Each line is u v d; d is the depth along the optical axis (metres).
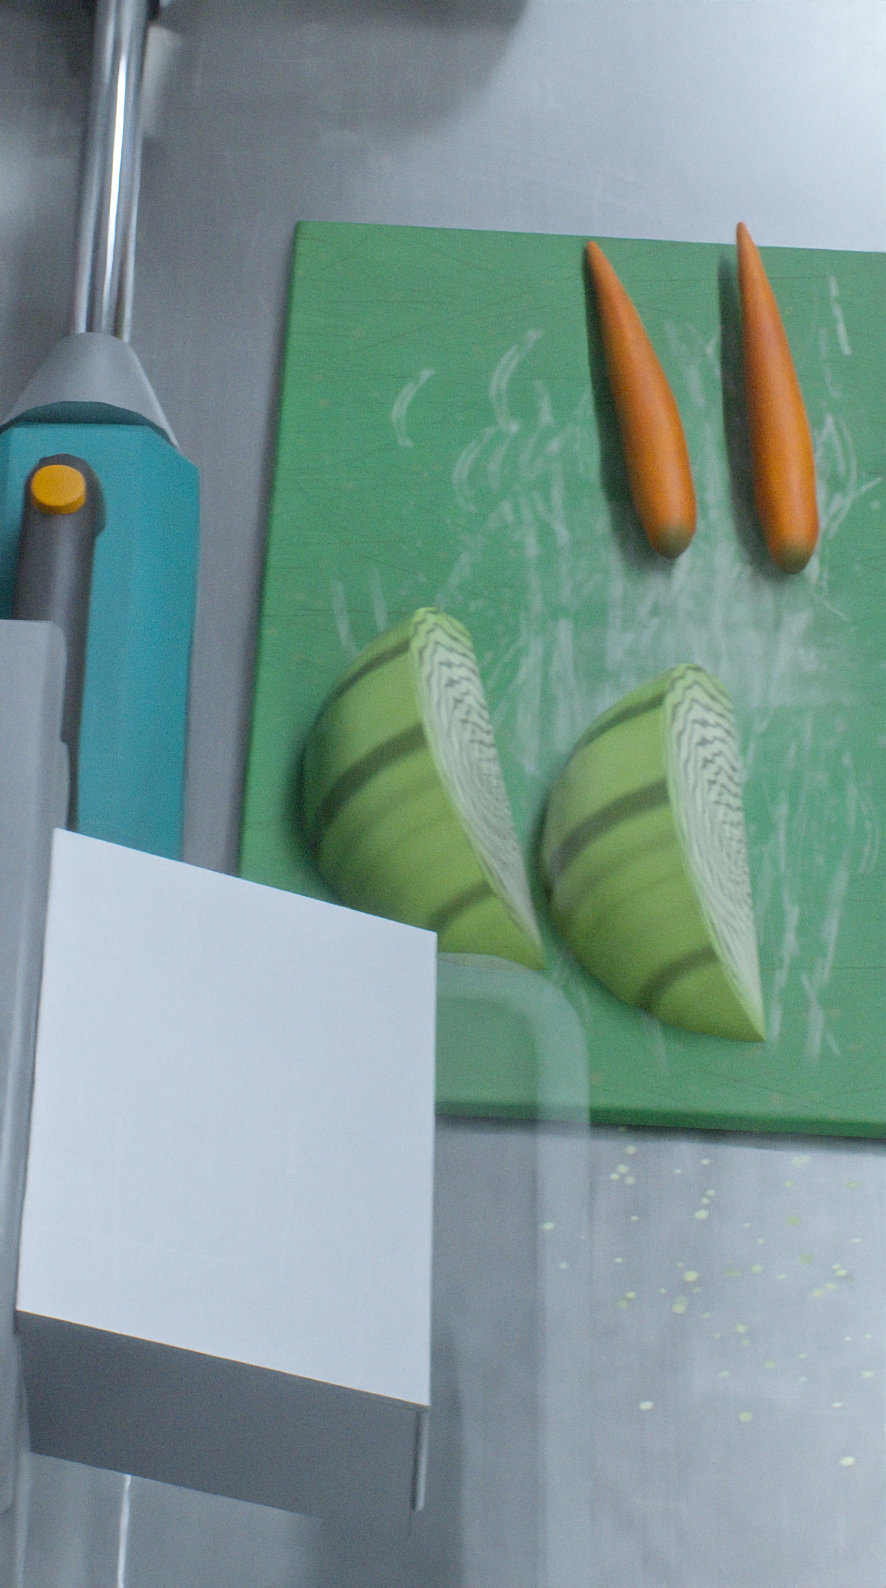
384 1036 1.142
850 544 1.628
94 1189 1.074
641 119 1.779
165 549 1.533
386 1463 1.107
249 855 1.530
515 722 1.571
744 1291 1.444
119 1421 1.090
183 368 1.686
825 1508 1.396
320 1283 1.088
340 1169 1.111
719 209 1.749
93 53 1.720
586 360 1.680
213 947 1.133
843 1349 1.432
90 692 1.480
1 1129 1.044
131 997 1.112
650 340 1.688
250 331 1.699
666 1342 1.431
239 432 1.667
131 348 1.691
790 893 1.529
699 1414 1.415
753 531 1.630
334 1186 1.107
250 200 1.742
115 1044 1.102
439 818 1.481
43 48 1.791
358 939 1.157
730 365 1.681
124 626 1.498
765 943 1.515
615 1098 1.474
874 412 1.669
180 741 1.492
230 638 1.605
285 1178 1.102
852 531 1.632
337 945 1.152
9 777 1.109
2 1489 1.036
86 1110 1.086
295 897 1.155
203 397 1.677
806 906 1.526
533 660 1.589
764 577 1.617
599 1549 1.384
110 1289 1.060
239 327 1.700
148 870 1.138
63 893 1.121
